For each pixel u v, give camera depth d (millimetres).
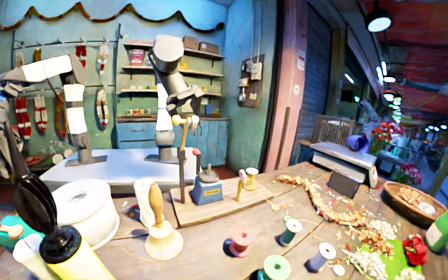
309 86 1472
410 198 274
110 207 245
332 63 1541
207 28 1833
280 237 276
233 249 244
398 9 616
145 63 1643
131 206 334
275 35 1138
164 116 535
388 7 694
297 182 534
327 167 631
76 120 400
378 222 244
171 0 1454
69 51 1104
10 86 134
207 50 1765
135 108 1634
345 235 255
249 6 1371
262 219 340
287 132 1231
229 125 2097
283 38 1059
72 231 101
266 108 1390
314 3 1024
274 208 372
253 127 1604
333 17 1139
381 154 947
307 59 1330
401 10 595
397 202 287
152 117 1574
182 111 2102
